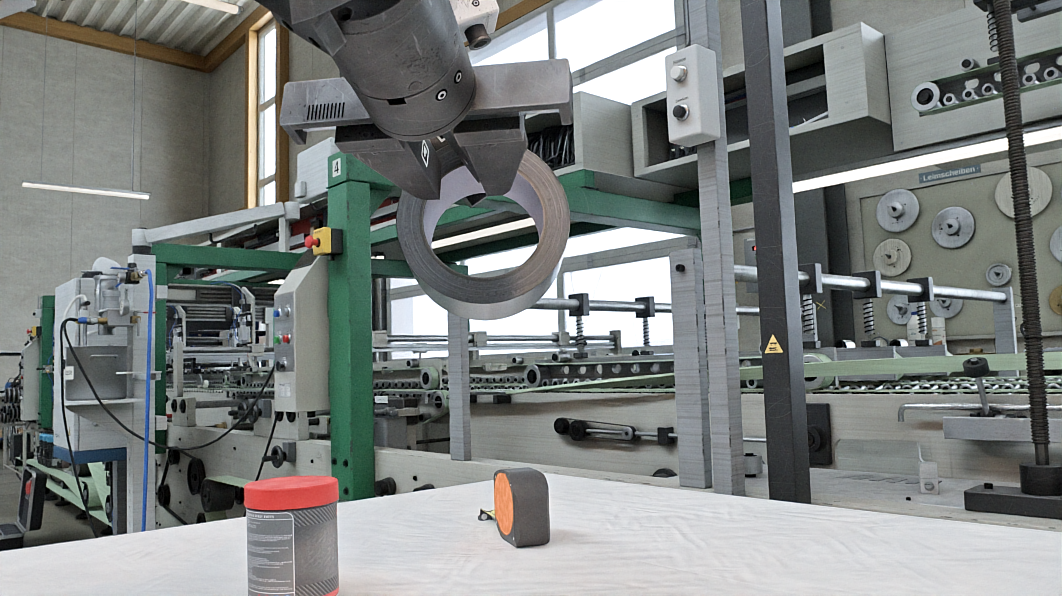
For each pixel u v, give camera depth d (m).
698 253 1.470
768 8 1.302
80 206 11.965
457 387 2.007
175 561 0.781
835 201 4.780
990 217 4.111
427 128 0.376
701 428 1.436
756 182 1.302
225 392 4.027
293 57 10.883
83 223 11.975
